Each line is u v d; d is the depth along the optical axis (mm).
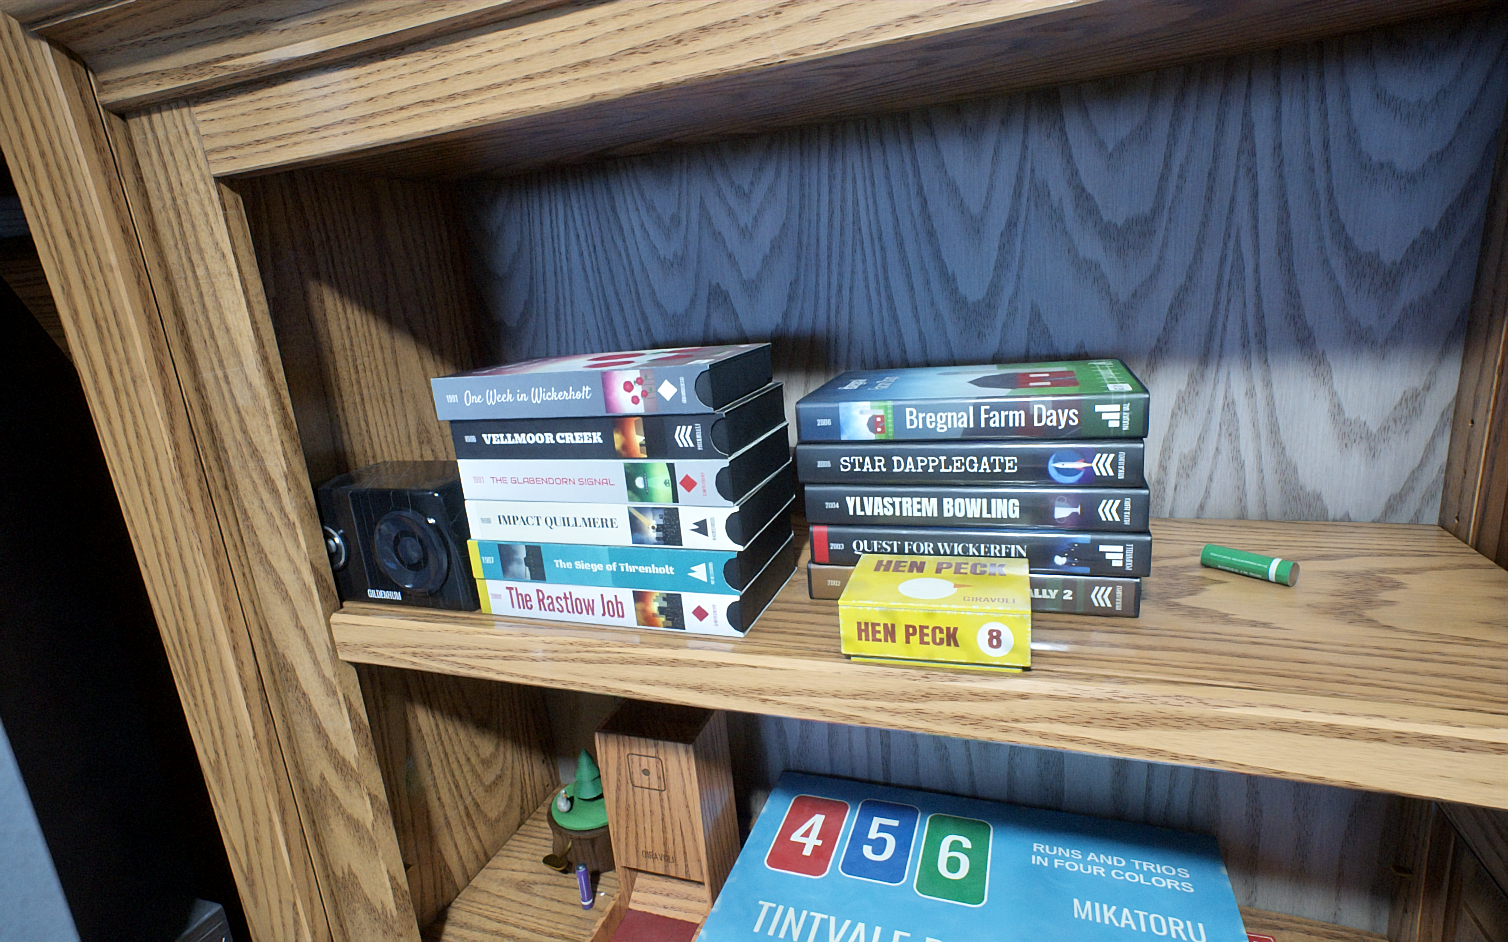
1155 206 532
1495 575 442
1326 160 493
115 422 515
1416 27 464
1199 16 397
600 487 459
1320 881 614
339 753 574
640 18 352
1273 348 529
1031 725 378
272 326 505
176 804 677
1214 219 522
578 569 478
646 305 686
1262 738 341
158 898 633
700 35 344
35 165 474
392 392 652
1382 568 462
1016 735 382
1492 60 457
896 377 522
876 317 619
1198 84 506
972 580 409
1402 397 512
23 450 559
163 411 500
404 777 665
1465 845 500
